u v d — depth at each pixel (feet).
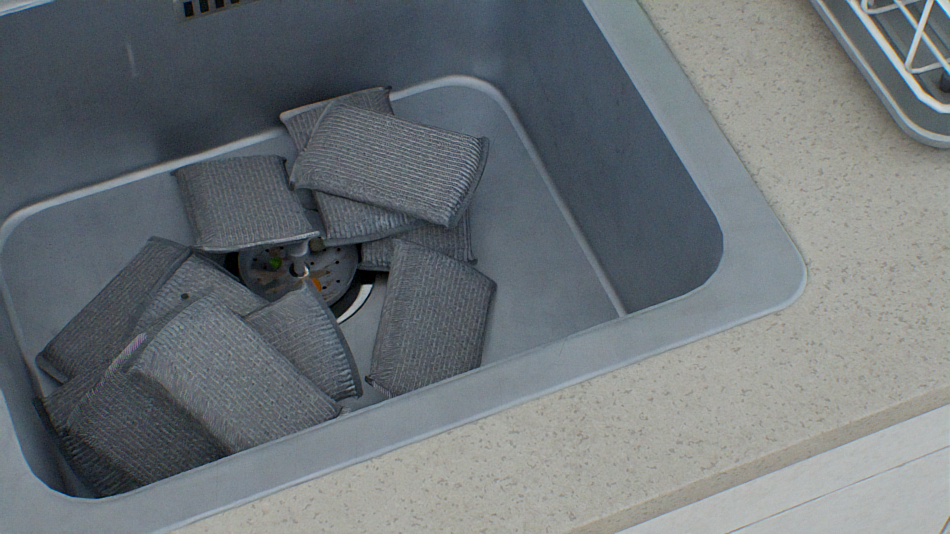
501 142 4.379
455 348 3.943
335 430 3.194
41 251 4.158
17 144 4.058
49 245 4.168
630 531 3.506
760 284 3.399
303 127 4.254
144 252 4.069
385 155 4.140
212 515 3.098
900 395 3.275
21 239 4.176
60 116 4.047
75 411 3.679
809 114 3.652
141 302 3.884
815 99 3.675
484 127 4.405
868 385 3.285
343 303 4.094
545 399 3.250
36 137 4.066
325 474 3.150
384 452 3.176
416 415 3.216
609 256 4.105
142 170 4.289
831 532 4.030
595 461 3.180
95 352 3.908
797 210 3.511
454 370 3.913
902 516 4.152
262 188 4.137
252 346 3.682
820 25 3.793
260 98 4.273
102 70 3.991
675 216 3.685
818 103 3.669
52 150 4.119
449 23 4.338
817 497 3.813
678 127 3.614
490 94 4.463
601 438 3.207
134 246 4.173
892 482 3.923
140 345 3.602
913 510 4.149
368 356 4.018
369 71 4.359
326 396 3.710
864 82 3.705
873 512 4.039
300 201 4.260
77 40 3.892
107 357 3.740
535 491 3.143
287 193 4.116
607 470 3.170
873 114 3.656
